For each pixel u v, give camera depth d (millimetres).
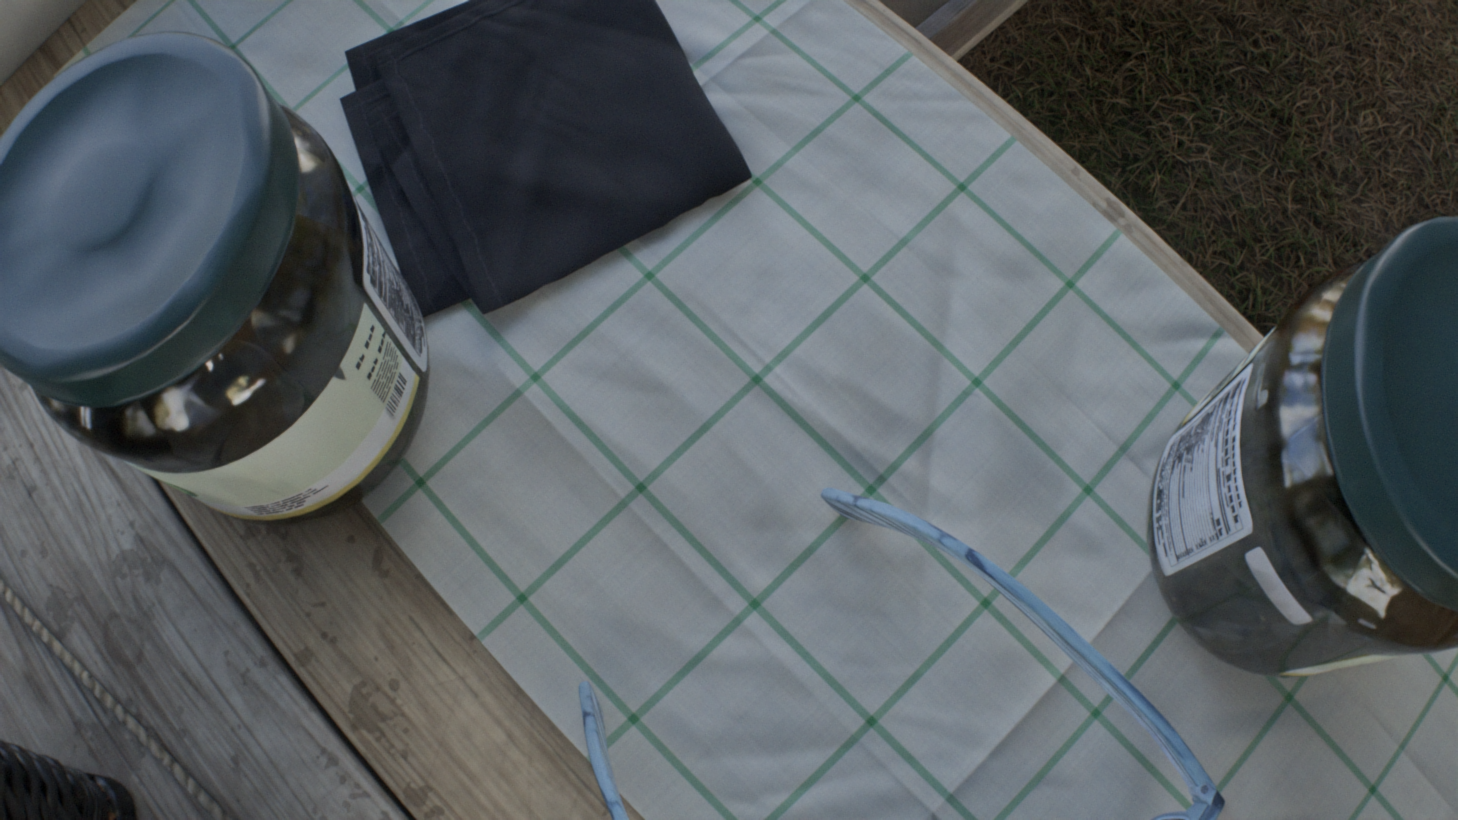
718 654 313
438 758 306
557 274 346
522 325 346
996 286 345
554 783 304
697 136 354
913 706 307
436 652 316
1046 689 306
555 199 354
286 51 384
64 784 262
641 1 374
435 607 320
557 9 378
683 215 356
